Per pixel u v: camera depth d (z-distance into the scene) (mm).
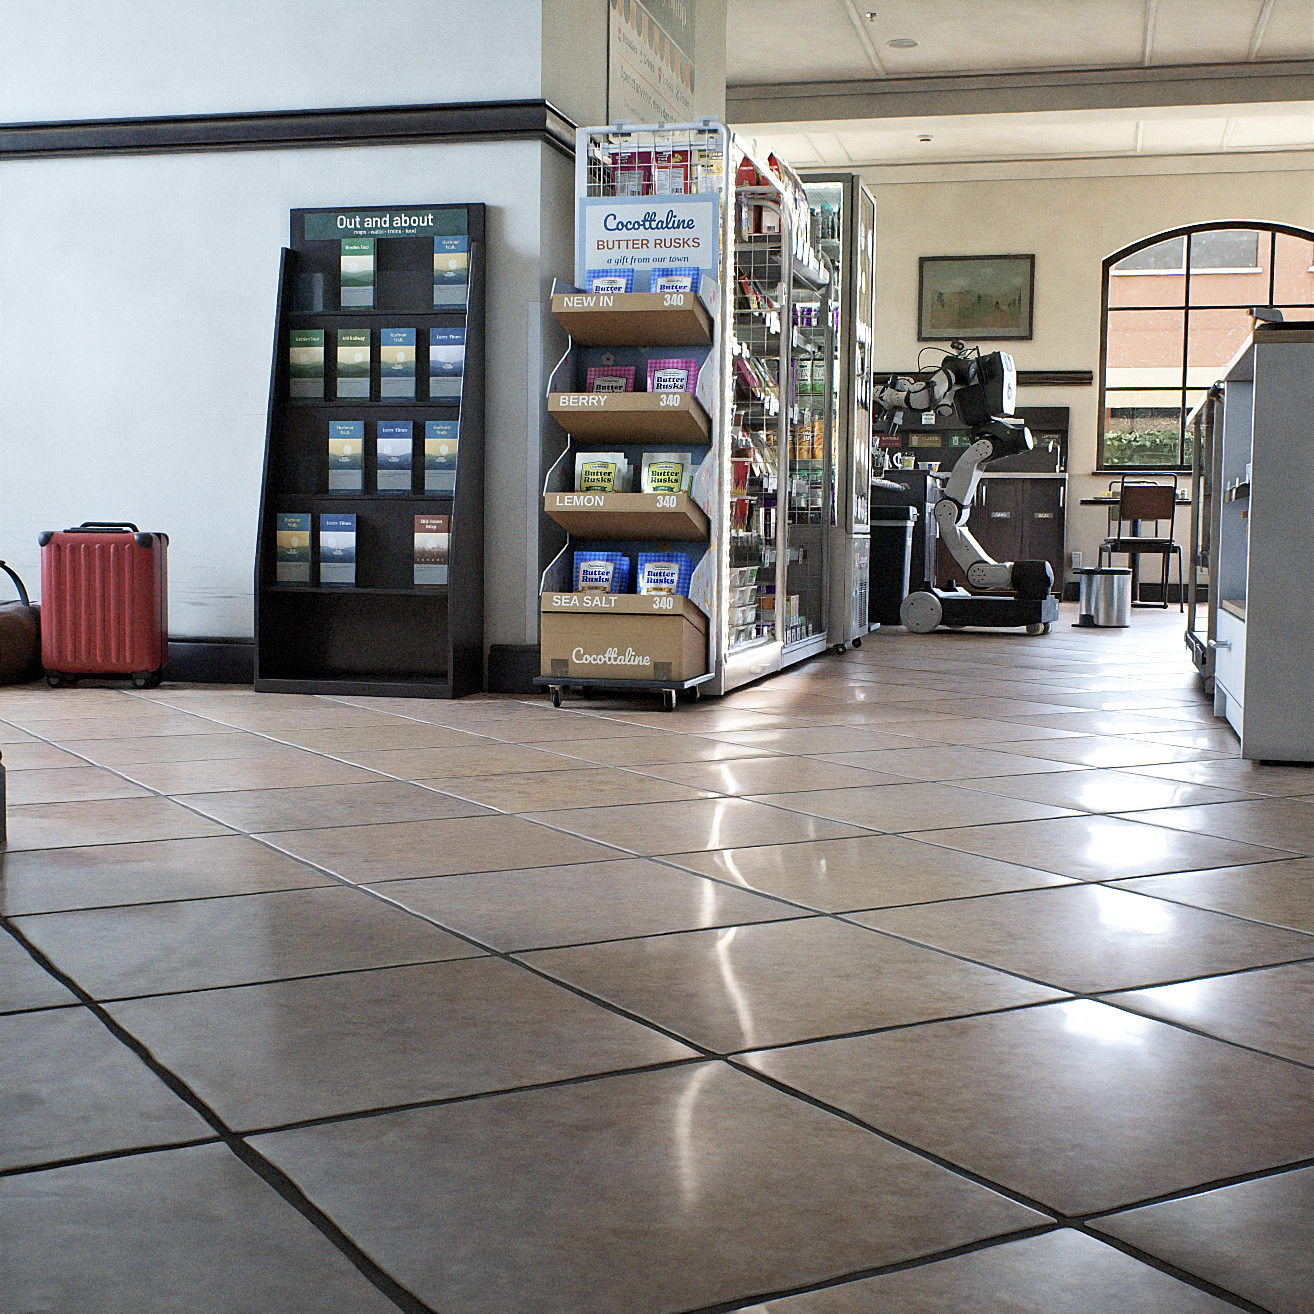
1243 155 12862
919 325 13528
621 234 5051
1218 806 3209
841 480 7027
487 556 5258
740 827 2915
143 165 5433
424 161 5225
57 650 5200
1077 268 13260
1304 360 3723
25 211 5534
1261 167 12903
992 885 2458
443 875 2487
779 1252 1196
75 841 2710
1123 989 1909
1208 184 13009
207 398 5433
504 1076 1573
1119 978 1949
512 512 5232
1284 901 2375
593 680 4762
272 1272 1154
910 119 11005
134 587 5184
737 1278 1154
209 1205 1266
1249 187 12946
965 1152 1394
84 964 1953
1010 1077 1588
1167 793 3365
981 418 8699
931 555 11249
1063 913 2282
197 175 5394
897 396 8531
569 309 4815
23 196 5533
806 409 6864
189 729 4219
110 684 5379
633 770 3593
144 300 5461
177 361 5448
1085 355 13287
